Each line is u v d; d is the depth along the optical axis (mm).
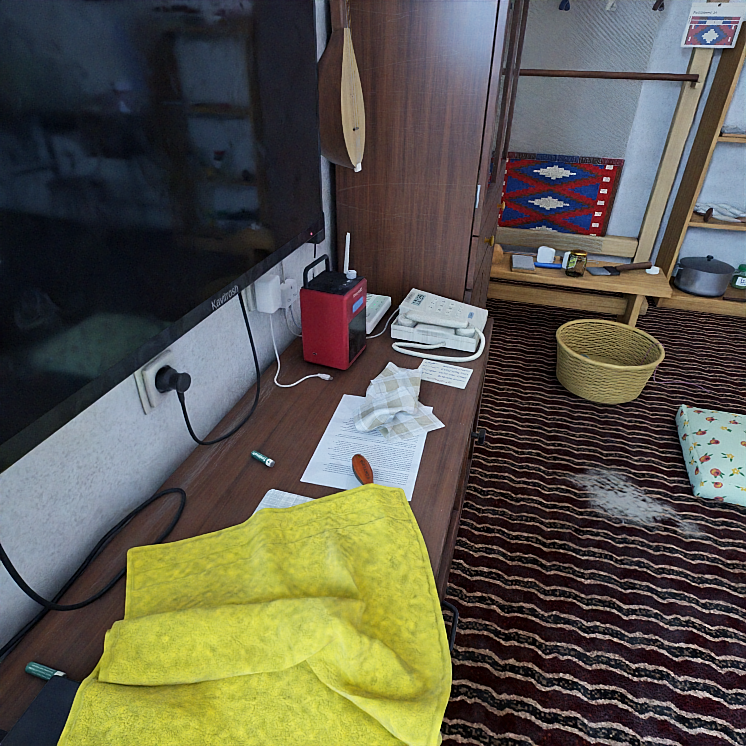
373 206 1257
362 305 1035
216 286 666
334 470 793
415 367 1058
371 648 526
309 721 491
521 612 1165
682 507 1448
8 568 489
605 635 1123
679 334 2354
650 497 1478
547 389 1944
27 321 412
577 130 2434
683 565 1282
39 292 418
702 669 1065
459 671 1051
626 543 1337
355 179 1235
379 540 672
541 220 2667
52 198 415
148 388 720
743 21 2069
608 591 1216
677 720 982
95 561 645
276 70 722
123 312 513
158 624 525
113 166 470
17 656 544
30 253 405
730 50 2162
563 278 2100
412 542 674
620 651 1093
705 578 1251
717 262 2551
